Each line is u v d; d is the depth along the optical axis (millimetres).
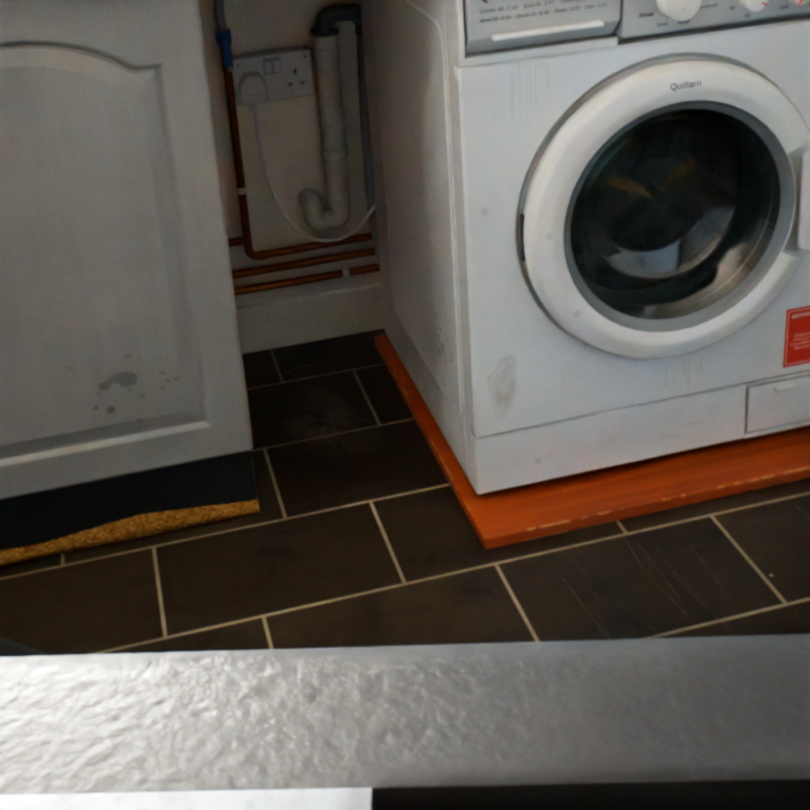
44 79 1498
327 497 1888
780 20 1652
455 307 1743
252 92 2114
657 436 1837
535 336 1717
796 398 1876
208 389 1700
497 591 1660
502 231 1646
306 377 2236
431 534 1785
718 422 1856
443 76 1617
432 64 1668
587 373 1761
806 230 1703
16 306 1591
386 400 2141
